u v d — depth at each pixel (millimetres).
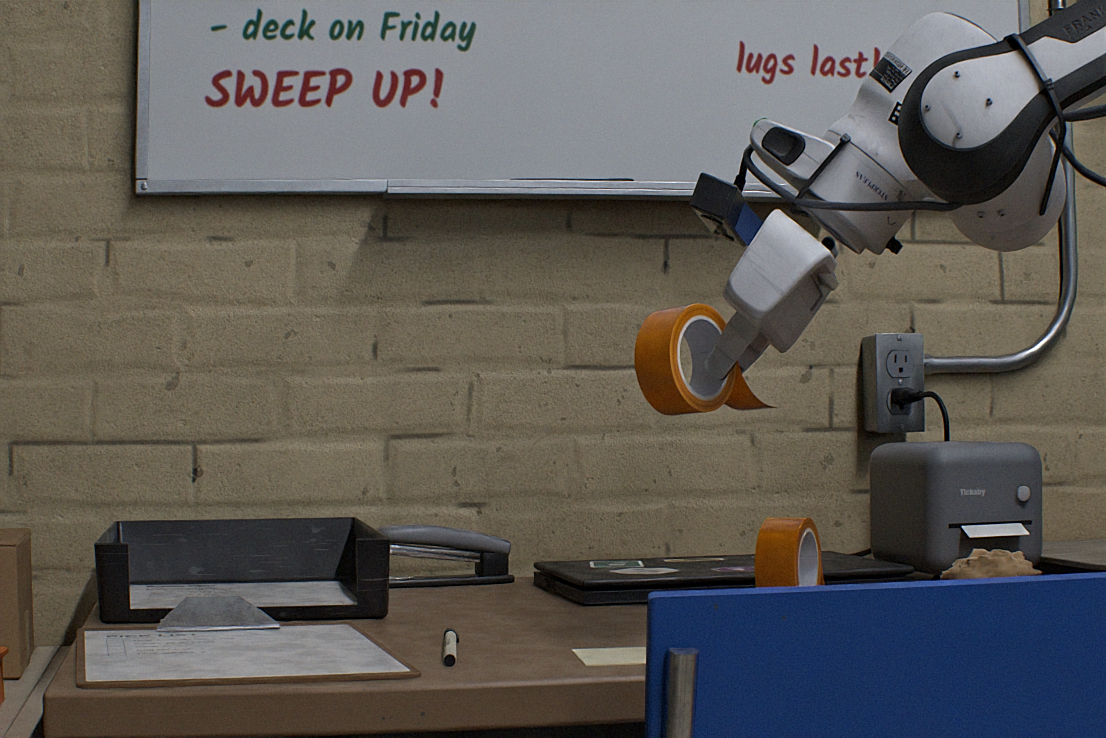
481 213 1932
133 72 1860
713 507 1978
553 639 1366
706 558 1822
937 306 2035
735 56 1973
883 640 1059
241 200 1881
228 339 1877
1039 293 2061
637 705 1168
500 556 1834
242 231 1881
